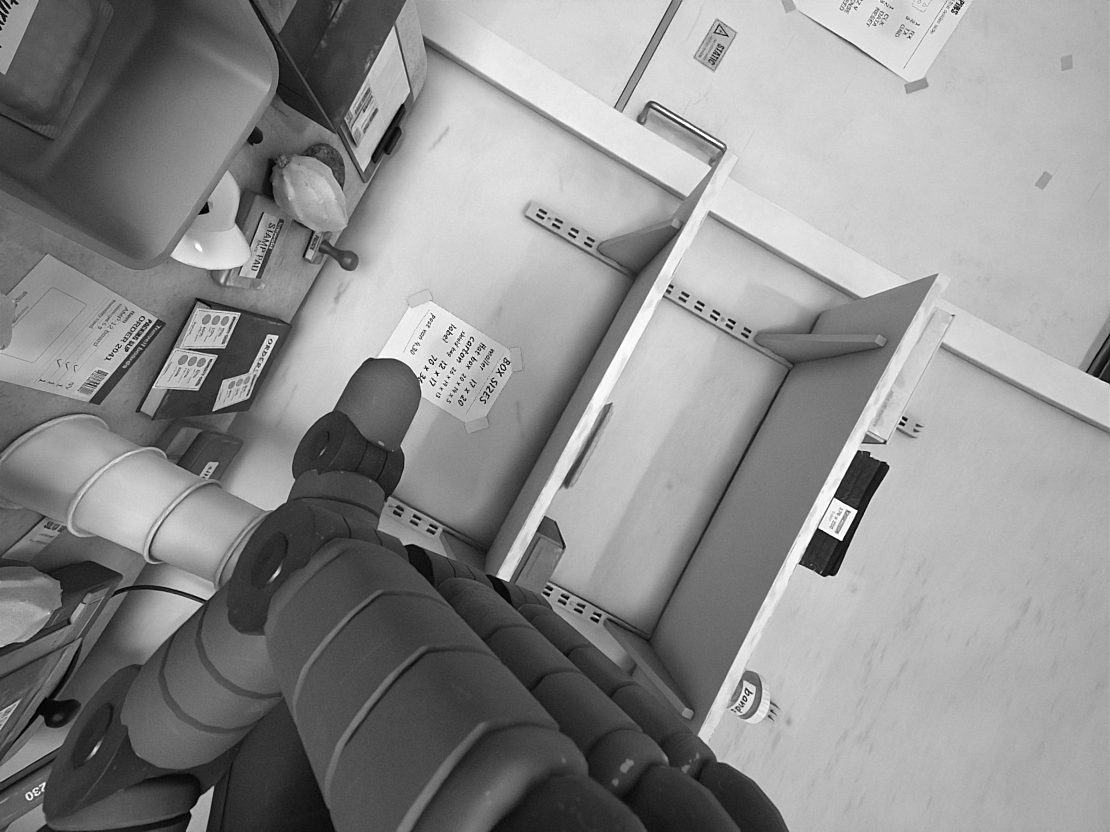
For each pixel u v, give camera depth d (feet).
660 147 2.754
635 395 2.788
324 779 0.234
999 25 3.162
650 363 2.796
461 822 0.189
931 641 2.884
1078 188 3.185
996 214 3.153
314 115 1.687
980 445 2.918
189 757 0.351
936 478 2.899
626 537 2.775
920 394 2.899
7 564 1.718
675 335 2.808
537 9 2.979
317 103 1.584
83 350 1.521
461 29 2.688
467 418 2.721
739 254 2.839
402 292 2.708
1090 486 2.953
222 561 1.511
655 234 2.252
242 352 2.162
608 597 2.764
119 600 2.457
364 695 0.239
